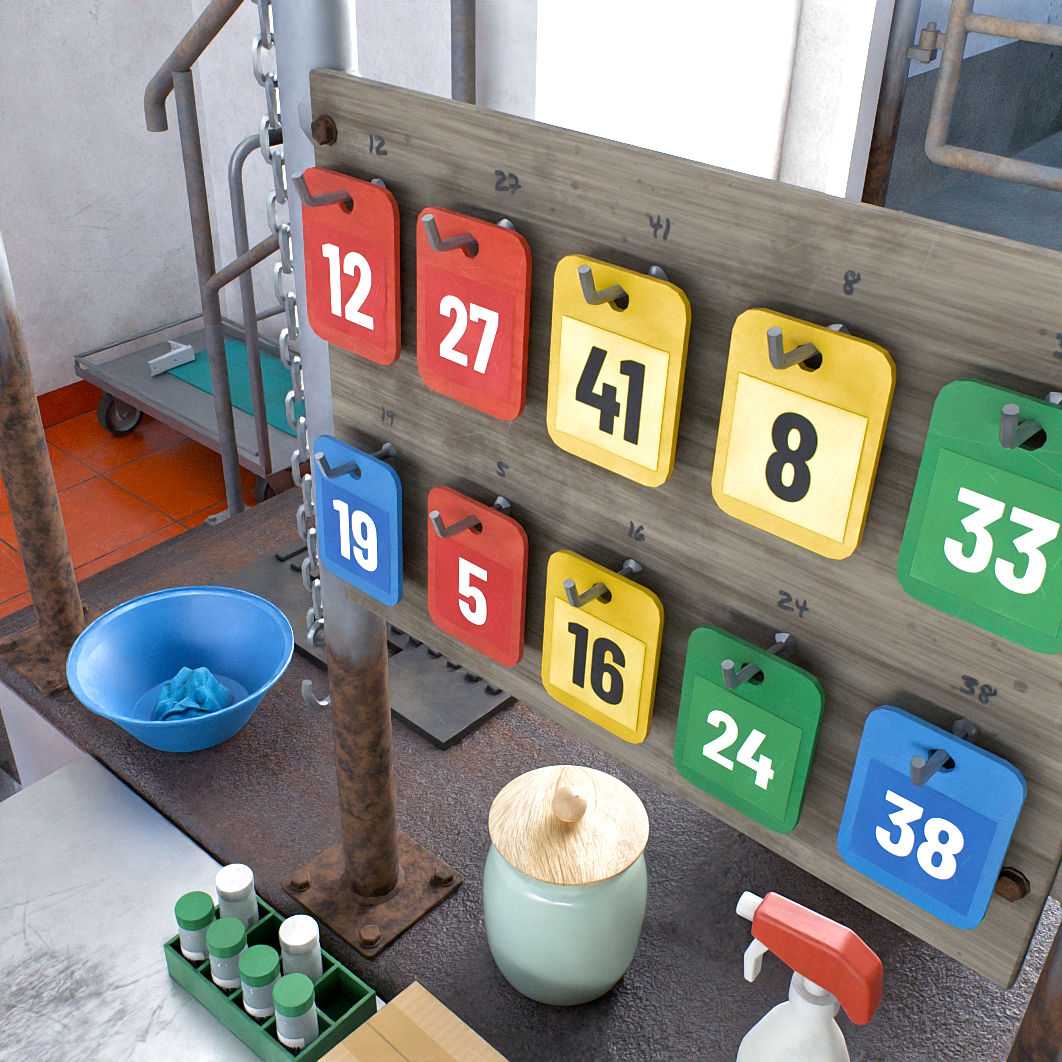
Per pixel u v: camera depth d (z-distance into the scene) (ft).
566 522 2.242
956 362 1.609
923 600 1.674
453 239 1.953
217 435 9.543
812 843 2.150
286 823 3.802
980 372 1.592
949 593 1.643
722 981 3.352
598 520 2.183
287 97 2.329
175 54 6.879
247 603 4.331
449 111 2.027
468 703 4.236
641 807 3.199
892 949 3.454
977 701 1.800
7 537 9.534
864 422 1.642
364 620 2.992
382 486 2.408
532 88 5.540
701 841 3.780
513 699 4.296
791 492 1.764
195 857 3.721
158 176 10.945
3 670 4.426
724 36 6.487
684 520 2.045
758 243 1.736
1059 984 1.962
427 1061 2.855
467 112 2.005
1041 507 1.509
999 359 1.568
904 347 1.650
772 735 1.963
